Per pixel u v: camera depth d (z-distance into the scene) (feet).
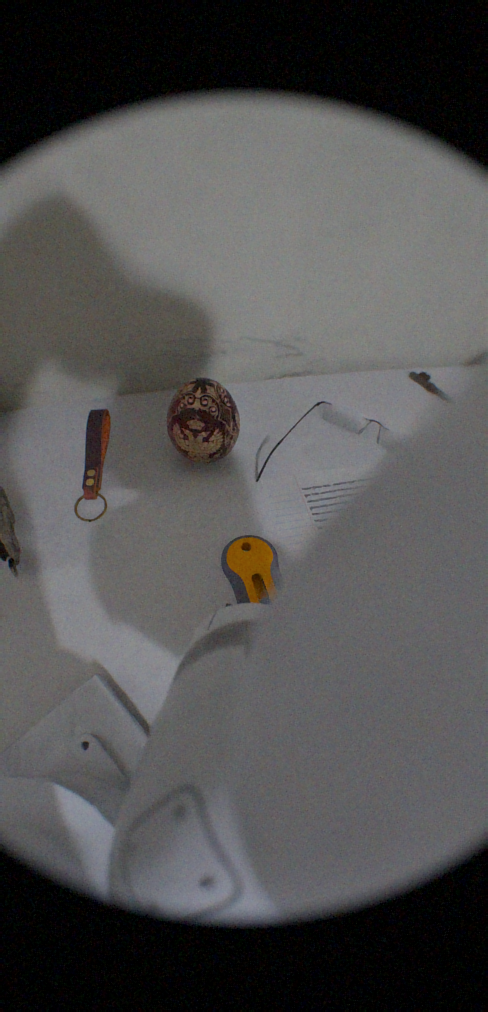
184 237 1.116
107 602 0.989
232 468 1.286
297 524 1.160
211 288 1.277
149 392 1.511
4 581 1.007
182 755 0.271
